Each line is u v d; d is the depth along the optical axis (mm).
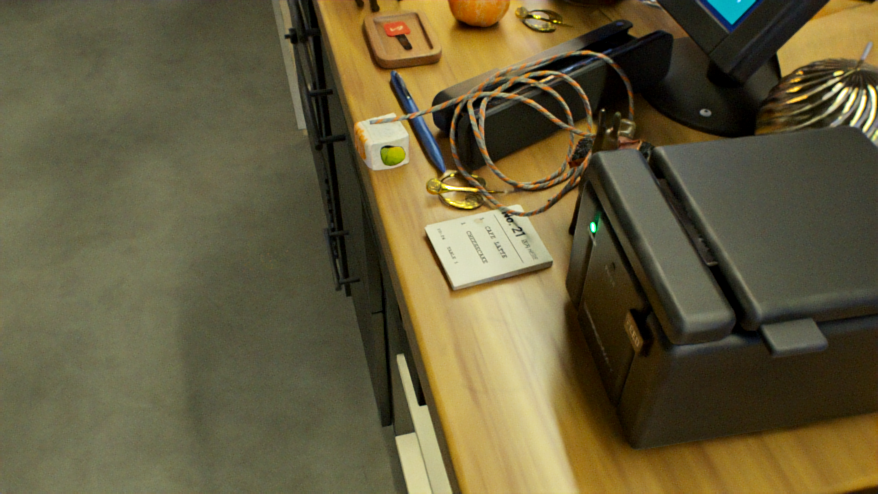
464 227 516
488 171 567
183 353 1561
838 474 396
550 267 499
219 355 1557
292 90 2217
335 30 709
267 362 1545
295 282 1696
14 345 1576
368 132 559
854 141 404
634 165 390
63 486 1359
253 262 1739
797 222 361
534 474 396
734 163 391
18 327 1609
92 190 1913
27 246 1776
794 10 439
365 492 1349
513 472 397
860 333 346
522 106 555
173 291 1678
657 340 341
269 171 1963
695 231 356
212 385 1507
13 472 1378
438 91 640
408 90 627
